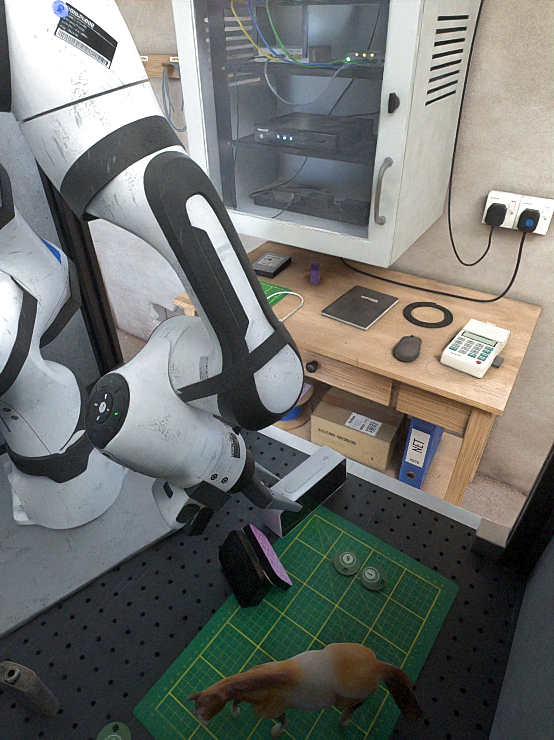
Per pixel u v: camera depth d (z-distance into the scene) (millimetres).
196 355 451
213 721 511
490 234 1354
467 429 1173
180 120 1796
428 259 1555
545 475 537
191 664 557
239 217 1314
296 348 456
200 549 681
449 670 549
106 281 2631
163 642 580
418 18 849
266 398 425
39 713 518
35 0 304
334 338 1308
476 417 1140
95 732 505
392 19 871
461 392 1119
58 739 500
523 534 600
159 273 2343
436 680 541
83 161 350
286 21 1393
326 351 1265
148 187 351
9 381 506
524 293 1443
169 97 1705
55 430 614
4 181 482
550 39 1099
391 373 1185
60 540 683
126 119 350
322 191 1589
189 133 1256
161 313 2535
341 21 1314
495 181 1325
